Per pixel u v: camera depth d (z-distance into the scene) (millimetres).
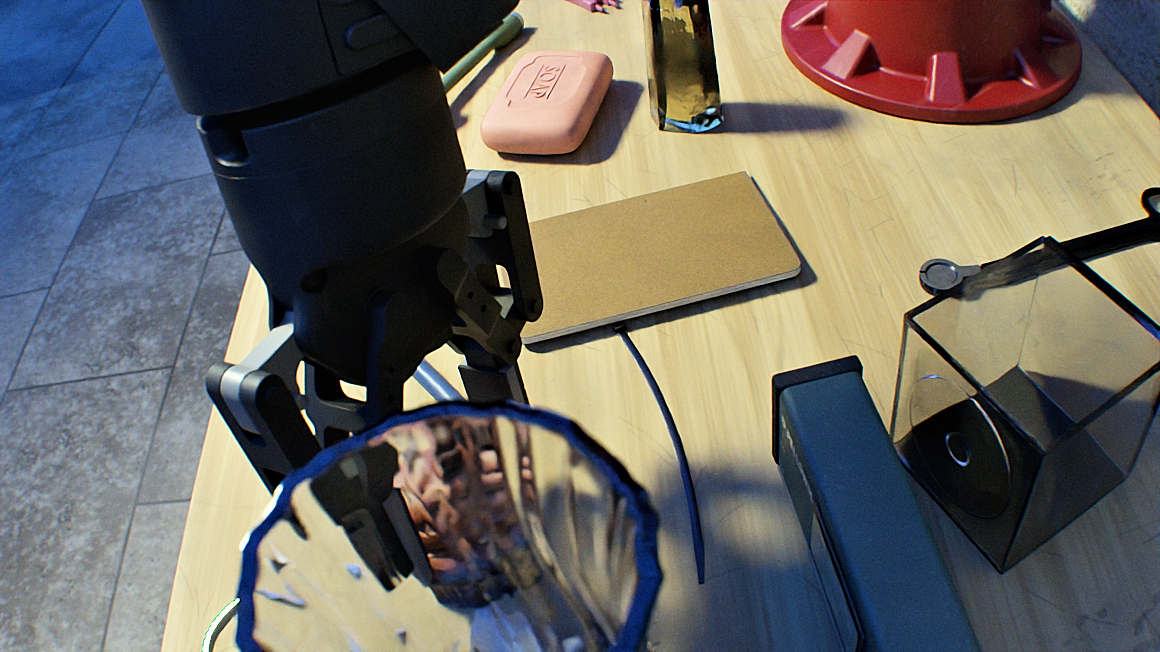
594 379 443
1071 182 490
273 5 231
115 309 1783
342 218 266
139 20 2886
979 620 326
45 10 3242
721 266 472
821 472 321
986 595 332
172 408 1559
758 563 362
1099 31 647
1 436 1574
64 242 1996
